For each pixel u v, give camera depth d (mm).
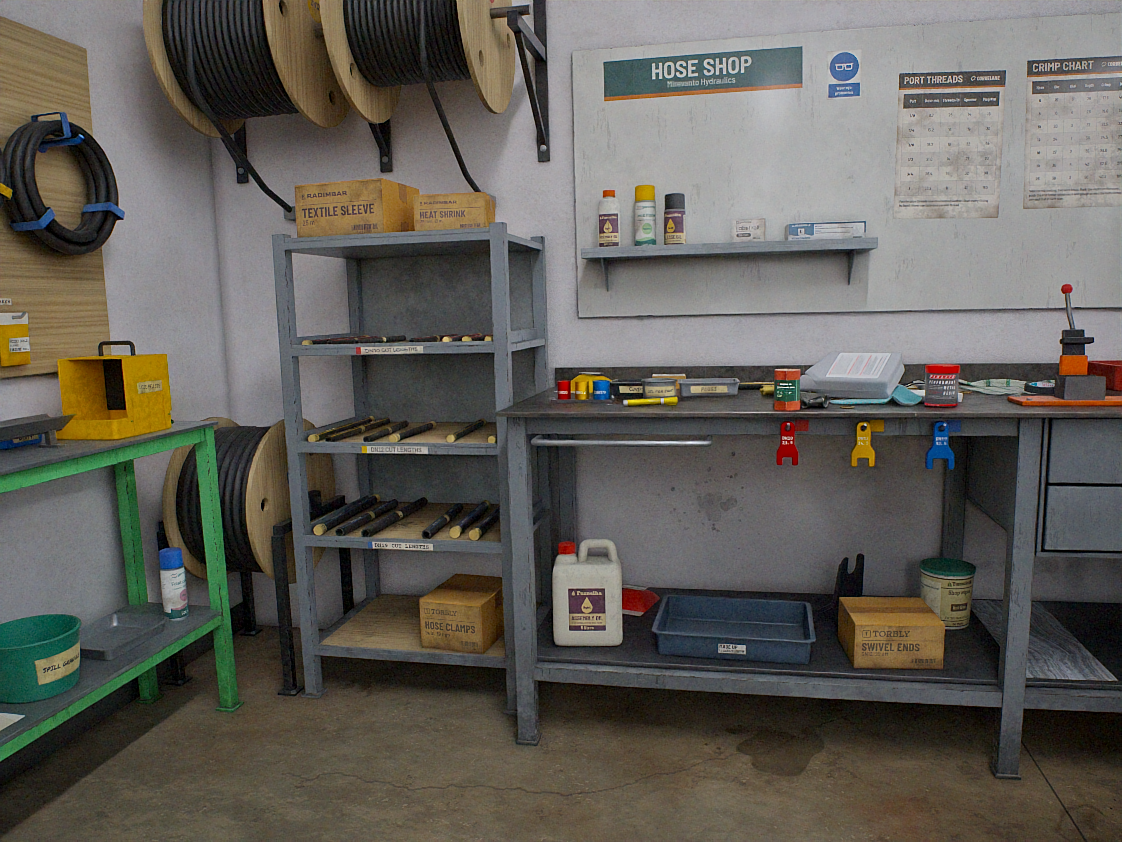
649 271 2627
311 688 2515
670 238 2498
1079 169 2336
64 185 2212
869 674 2047
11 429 1790
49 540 2197
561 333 2729
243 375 2987
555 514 2823
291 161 2833
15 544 2087
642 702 2434
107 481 2410
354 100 2323
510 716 2370
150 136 2576
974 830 1775
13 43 2033
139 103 2523
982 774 1990
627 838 1799
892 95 2410
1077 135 2324
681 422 2016
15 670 1785
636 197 2517
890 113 2419
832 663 2118
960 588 2282
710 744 2184
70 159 2231
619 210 2536
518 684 2192
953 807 1863
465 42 2126
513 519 2128
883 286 2492
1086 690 1936
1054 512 1848
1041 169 2357
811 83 2451
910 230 2454
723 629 2363
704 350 2644
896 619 2083
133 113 2498
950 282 2452
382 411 2864
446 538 2409
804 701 2406
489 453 2290
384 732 2292
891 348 2528
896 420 1914
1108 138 2309
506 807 1926
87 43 2305
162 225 2641
